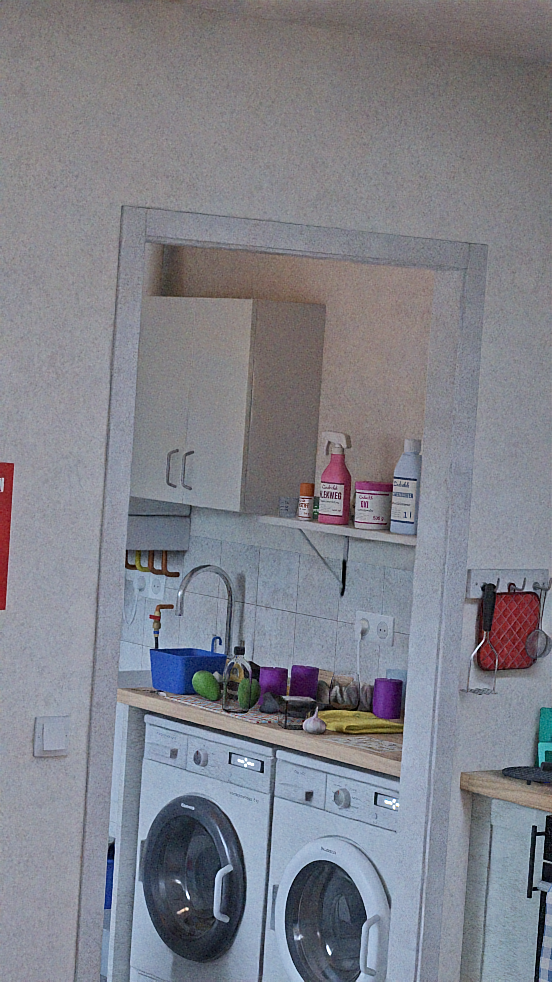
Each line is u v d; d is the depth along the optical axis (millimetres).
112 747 5309
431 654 5862
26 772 5198
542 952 5578
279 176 5468
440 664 5848
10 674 5157
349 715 6593
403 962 5918
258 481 7283
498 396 5902
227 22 5353
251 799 6635
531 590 5991
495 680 5921
